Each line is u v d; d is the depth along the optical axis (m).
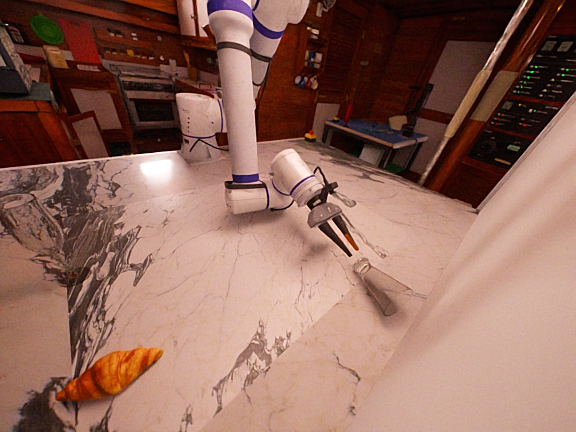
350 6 2.210
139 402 0.326
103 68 2.240
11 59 0.880
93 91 1.961
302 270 0.590
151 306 0.448
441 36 2.616
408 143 2.431
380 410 0.257
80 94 1.916
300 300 0.513
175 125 2.609
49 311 0.411
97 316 0.416
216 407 0.335
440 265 0.697
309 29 1.944
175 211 0.718
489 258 0.306
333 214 0.604
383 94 3.310
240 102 0.547
